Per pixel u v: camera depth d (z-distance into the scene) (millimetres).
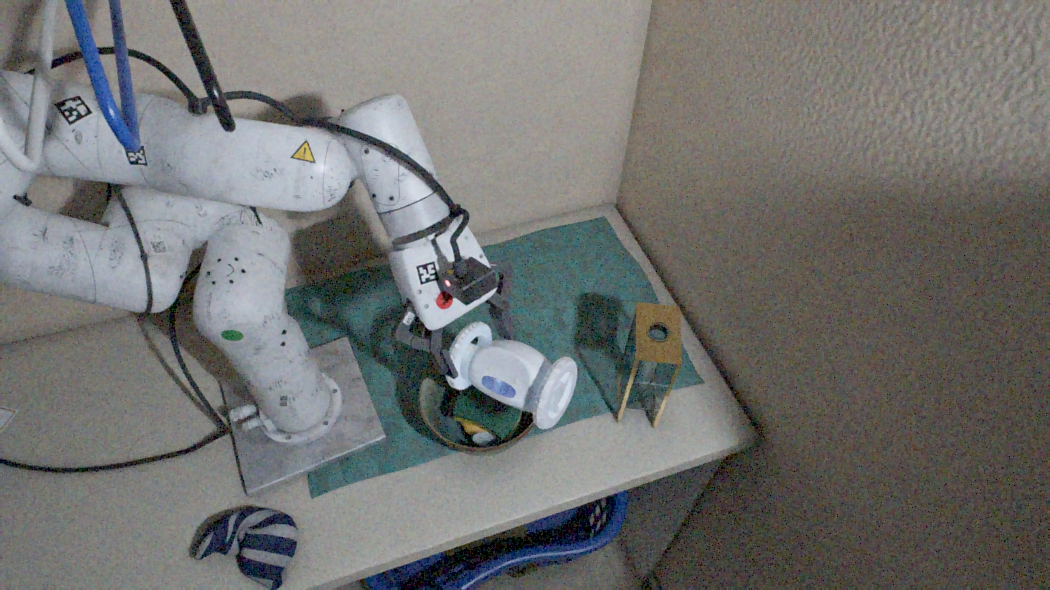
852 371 728
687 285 1063
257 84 843
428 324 675
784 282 808
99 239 640
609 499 1533
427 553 852
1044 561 554
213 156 523
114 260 640
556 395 705
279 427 901
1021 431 544
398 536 845
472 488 887
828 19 631
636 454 920
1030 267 500
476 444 912
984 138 510
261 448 905
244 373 784
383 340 1041
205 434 936
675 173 1005
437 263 662
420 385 892
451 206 648
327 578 811
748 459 1014
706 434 941
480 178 1098
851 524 802
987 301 543
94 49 345
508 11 880
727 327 972
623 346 1037
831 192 688
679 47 902
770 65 730
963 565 643
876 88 597
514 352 710
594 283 1120
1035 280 499
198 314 687
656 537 1460
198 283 703
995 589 612
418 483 891
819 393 796
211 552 805
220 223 743
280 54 823
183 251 701
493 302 721
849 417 753
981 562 620
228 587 804
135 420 949
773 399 900
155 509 866
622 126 1113
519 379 709
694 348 1037
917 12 538
